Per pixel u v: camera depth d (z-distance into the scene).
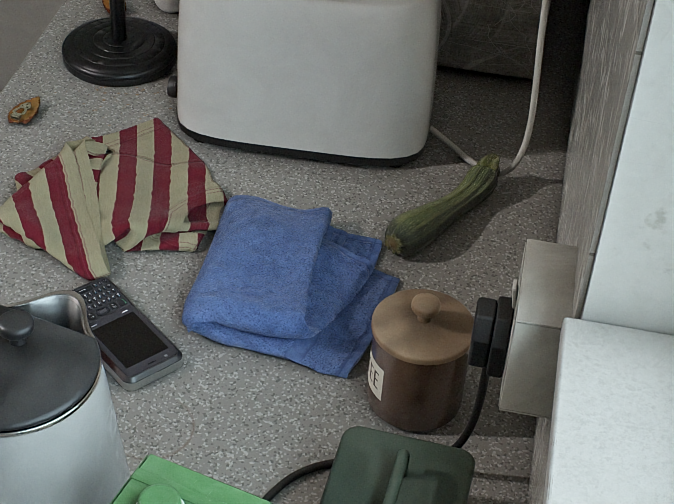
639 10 0.792
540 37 1.308
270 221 1.291
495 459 1.128
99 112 1.474
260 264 1.248
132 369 1.164
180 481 0.847
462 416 1.163
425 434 1.145
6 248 1.296
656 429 0.815
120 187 1.349
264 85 1.370
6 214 1.295
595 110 1.062
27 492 0.873
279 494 1.087
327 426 1.146
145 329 1.202
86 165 1.370
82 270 1.263
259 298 1.206
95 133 1.444
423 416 1.130
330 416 1.154
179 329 1.225
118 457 0.936
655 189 0.813
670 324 0.877
